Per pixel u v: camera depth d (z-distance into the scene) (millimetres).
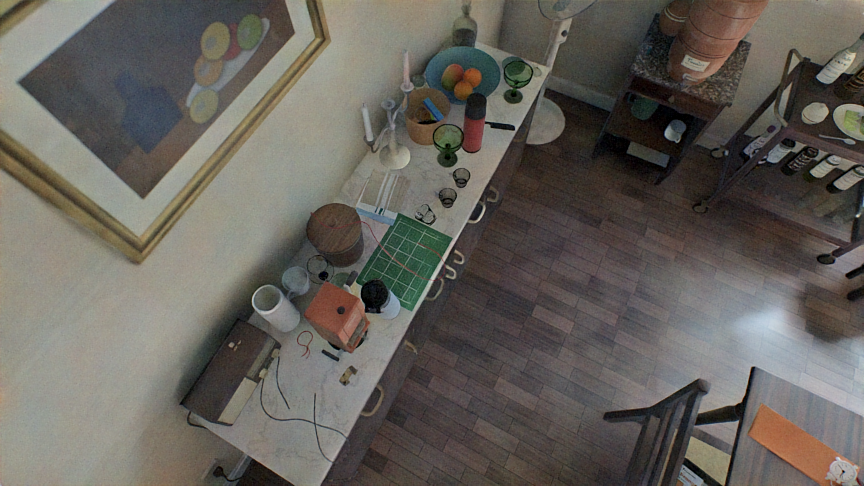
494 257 2598
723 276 2535
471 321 2441
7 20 625
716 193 2520
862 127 2026
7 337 842
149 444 1390
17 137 706
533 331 2415
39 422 988
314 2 1177
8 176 730
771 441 1486
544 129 2935
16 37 651
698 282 2522
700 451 1753
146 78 859
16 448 963
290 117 1334
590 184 2799
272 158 1339
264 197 1386
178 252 1152
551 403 2261
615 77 2829
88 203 848
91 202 852
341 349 1497
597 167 2851
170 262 1141
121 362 1135
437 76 1979
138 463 1381
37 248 822
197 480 1782
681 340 2387
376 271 1635
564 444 2181
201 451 1711
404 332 1551
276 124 1289
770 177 2572
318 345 1527
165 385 1337
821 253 2588
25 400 933
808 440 1486
